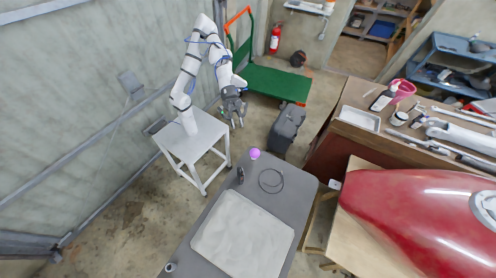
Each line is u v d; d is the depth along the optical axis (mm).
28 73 817
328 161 1374
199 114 1307
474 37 1784
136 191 1661
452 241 523
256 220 825
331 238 779
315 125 2204
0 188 905
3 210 960
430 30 1974
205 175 1771
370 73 2923
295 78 2380
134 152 1590
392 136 996
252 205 864
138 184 1702
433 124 1008
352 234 790
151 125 1596
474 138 899
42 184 1062
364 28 3725
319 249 1025
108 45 1044
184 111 980
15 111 835
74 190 1261
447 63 2087
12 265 1122
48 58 852
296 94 2178
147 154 1748
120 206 1576
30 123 896
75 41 903
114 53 1091
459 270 507
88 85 1047
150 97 1435
